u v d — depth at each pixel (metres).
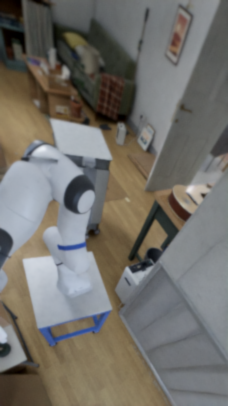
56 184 0.444
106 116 3.452
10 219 0.417
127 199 2.665
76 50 3.066
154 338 1.448
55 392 1.448
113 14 2.950
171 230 1.496
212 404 1.150
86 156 1.341
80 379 1.538
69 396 1.466
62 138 1.369
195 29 2.193
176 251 0.882
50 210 2.157
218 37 1.593
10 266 1.744
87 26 3.305
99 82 2.774
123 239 2.325
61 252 0.729
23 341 1.376
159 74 2.738
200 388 1.189
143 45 2.760
